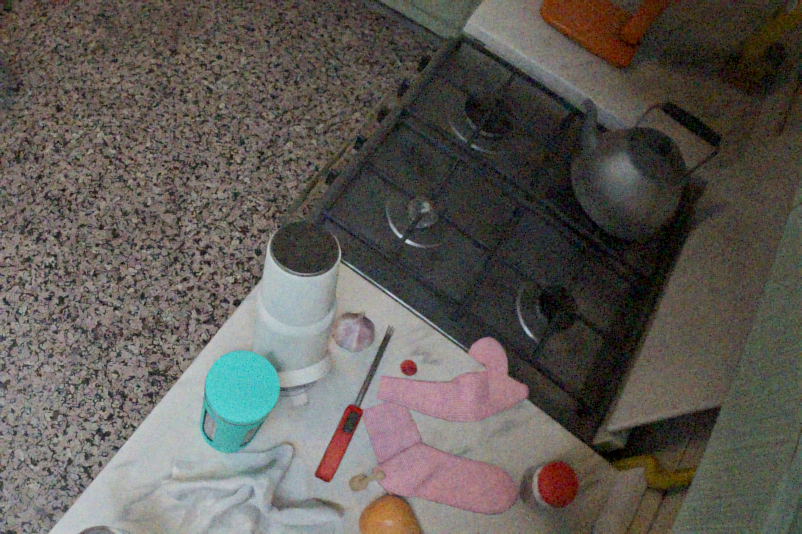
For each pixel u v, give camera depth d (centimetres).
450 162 100.8
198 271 187.1
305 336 68.5
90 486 80.9
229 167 199.5
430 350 85.9
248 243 189.9
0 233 193.5
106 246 190.8
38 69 216.5
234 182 197.5
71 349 179.8
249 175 198.3
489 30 107.3
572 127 103.4
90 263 189.0
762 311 25.4
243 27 221.1
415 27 217.5
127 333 181.0
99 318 182.8
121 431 171.3
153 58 216.5
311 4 225.1
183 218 193.5
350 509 78.8
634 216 85.8
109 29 222.3
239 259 188.2
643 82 103.1
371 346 86.4
